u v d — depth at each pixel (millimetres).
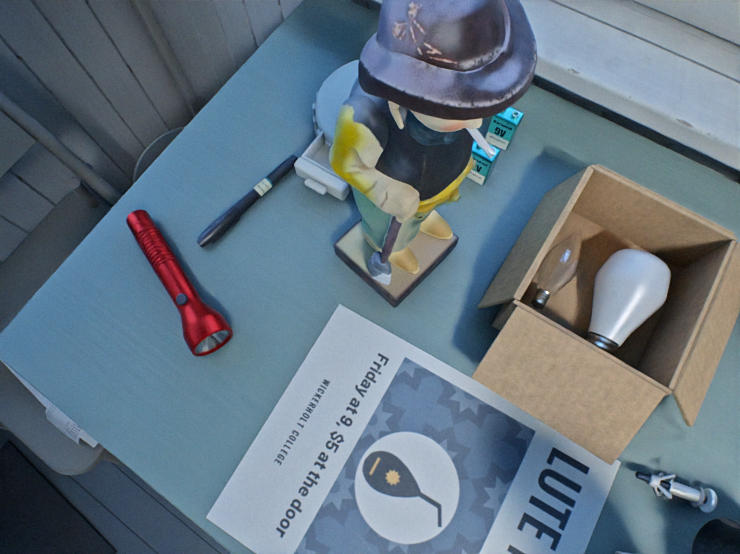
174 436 416
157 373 435
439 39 194
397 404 417
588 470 392
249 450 409
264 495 396
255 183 500
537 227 422
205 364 437
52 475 1122
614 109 449
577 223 465
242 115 531
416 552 377
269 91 541
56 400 431
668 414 405
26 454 1141
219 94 542
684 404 354
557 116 513
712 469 388
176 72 1129
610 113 526
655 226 418
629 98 431
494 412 411
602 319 400
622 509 382
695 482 386
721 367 416
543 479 391
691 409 366
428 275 457
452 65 200
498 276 432
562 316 434
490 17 197
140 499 1097
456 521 383
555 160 495
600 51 448
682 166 487
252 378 430
